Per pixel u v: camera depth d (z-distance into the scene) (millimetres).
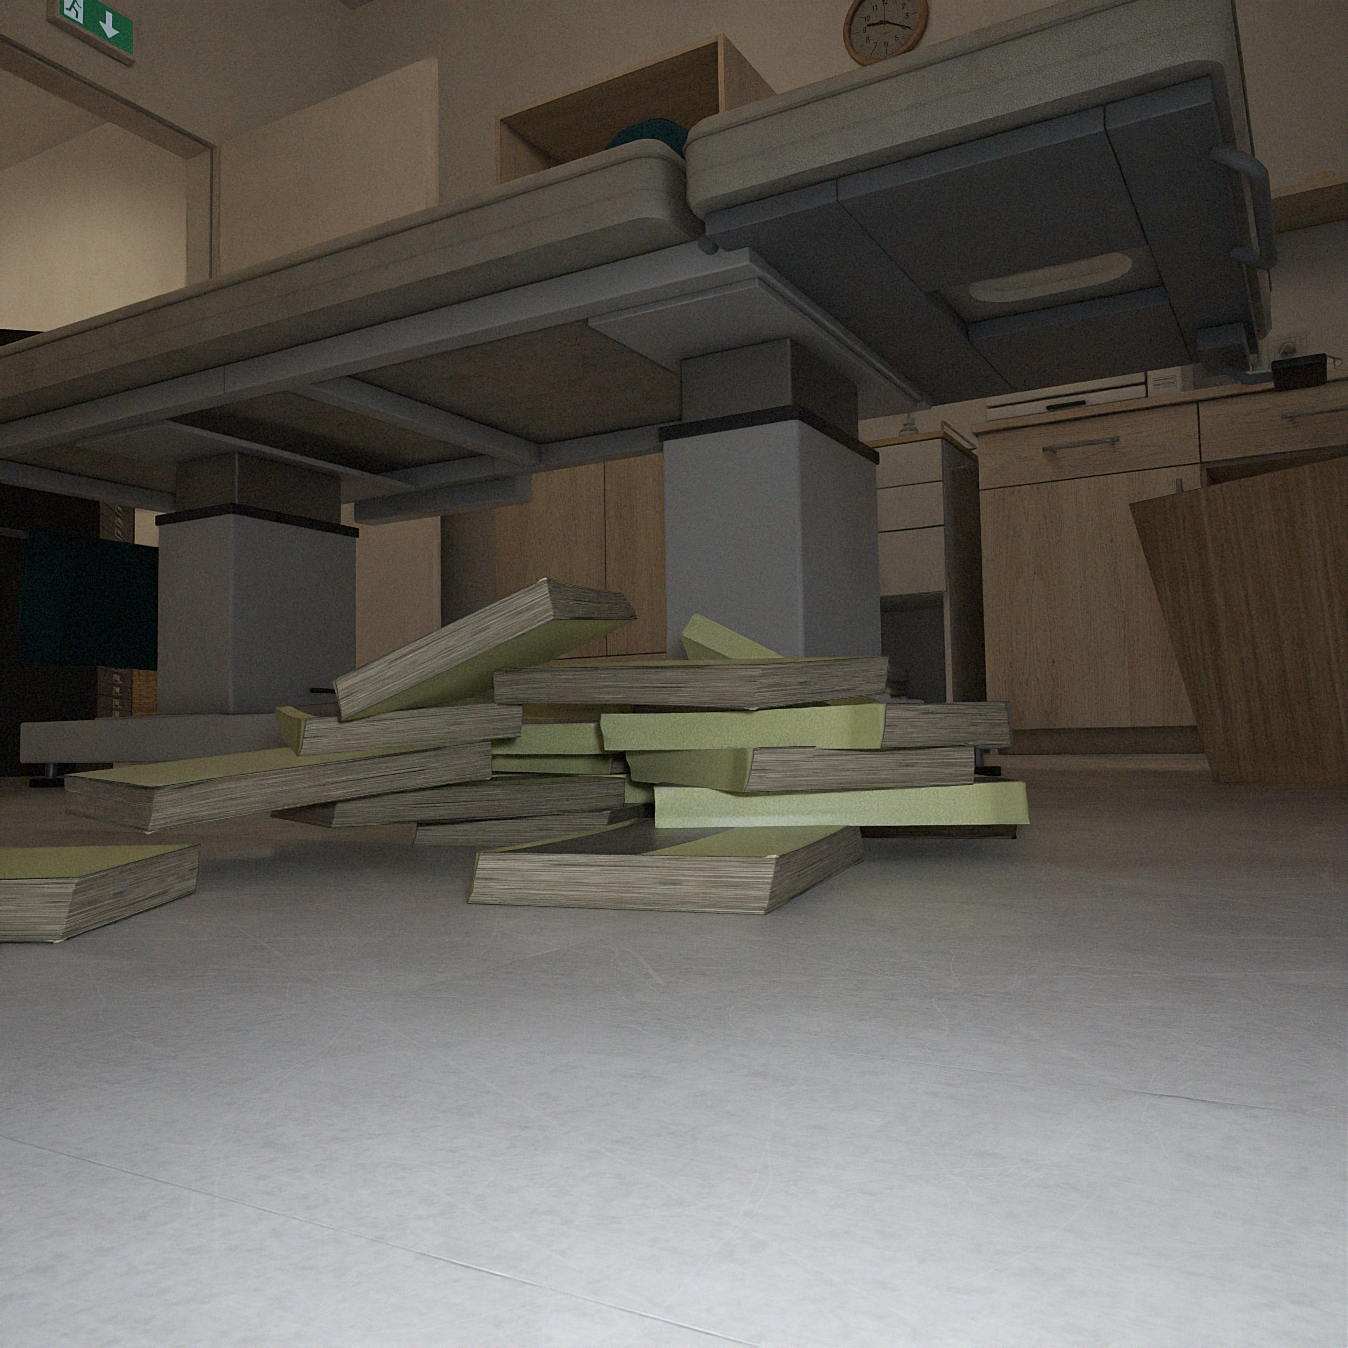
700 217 1063
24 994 264
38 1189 147
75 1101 184
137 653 2220
